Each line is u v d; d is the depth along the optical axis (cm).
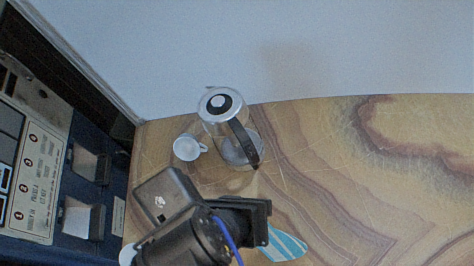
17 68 69.4
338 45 69.4
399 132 86.4
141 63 66.4
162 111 85.5
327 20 61.8
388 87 86.6
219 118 60.0
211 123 59.9
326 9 59.0
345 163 84.1
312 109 88.3
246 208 34.8
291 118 87.6
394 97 89.3
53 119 82.0
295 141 85.8
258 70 75.2
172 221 24.9
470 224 80.2
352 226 80.2
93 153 100.5
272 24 61.5
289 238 61.8
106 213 106.8
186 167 84.5
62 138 85.7
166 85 75.3
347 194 82.1
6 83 66.3
